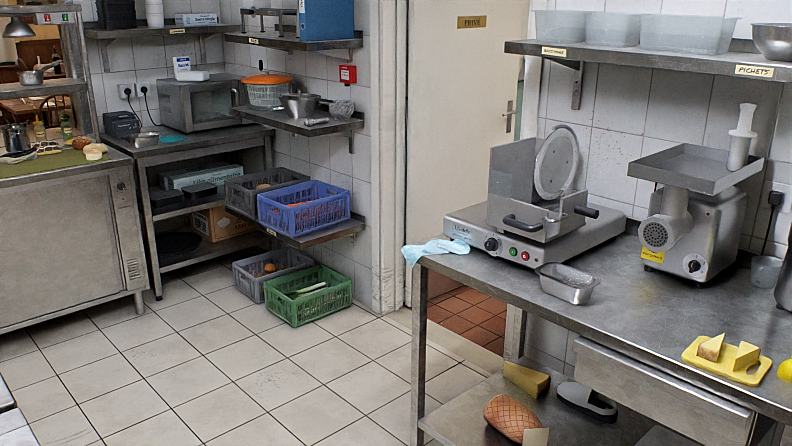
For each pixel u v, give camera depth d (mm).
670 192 1705
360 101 3215
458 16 3199
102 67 3651
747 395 1350
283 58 3640
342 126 3113
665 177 1674
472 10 3256
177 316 3471
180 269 4049
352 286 3664
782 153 1832
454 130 3411
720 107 1932
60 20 3150
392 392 2833
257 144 3829
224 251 3856
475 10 3271
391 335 3297
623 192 2246
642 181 2182
